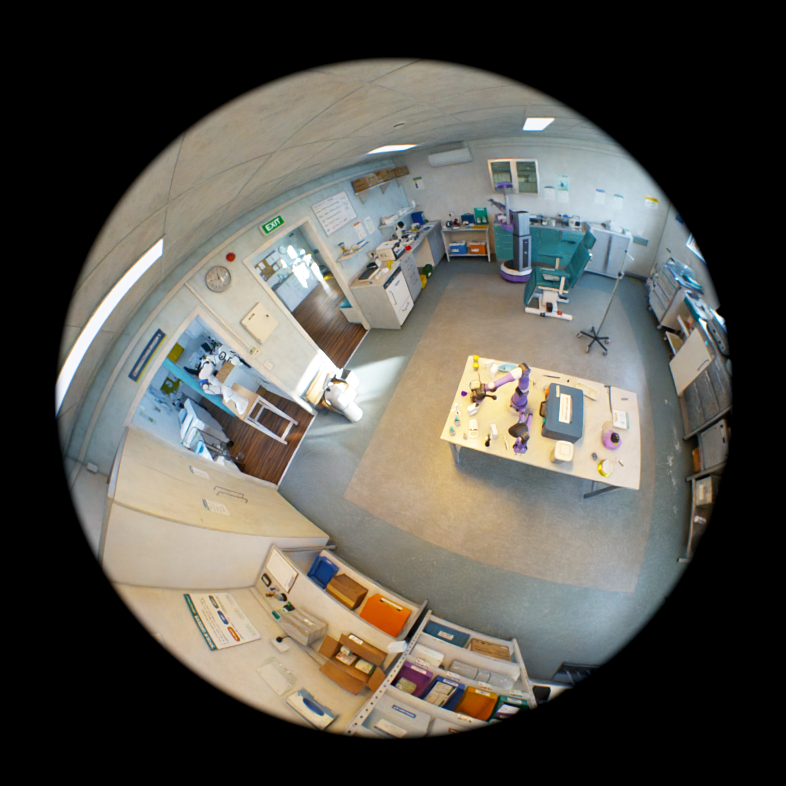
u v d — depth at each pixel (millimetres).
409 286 3317
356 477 2338
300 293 5651
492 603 1214
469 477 1936
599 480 877
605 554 1003
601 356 1947
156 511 575
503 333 2675
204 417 3535
